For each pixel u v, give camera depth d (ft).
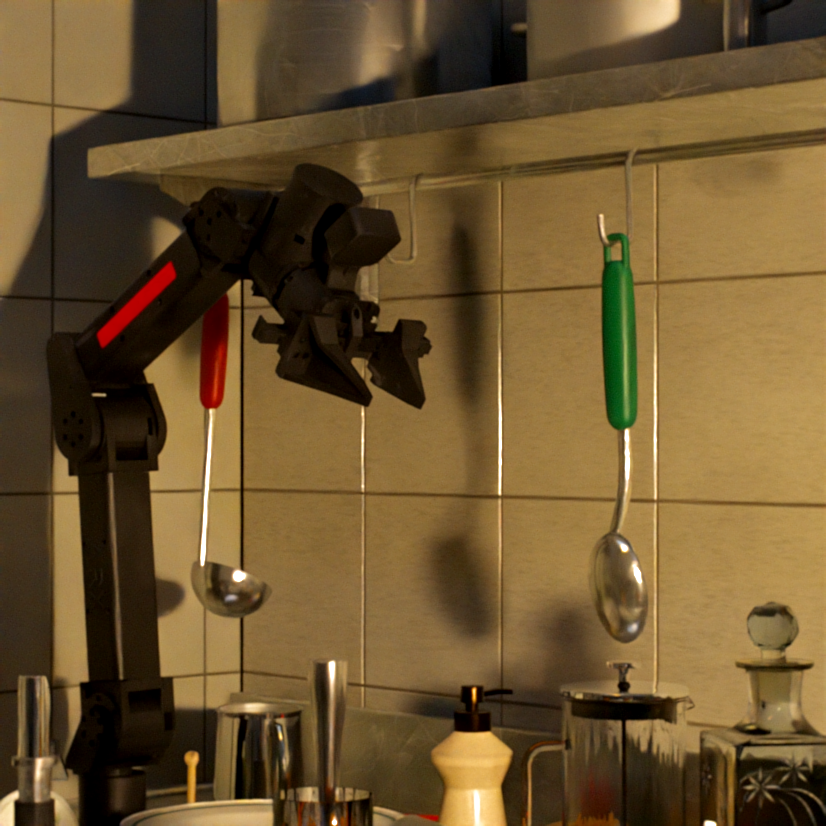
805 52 5.462
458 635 7.700
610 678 7.213
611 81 5.902
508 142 6.609
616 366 6.058
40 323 7.934
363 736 7.905
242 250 6.410
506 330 7.549
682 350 7.013
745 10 5.734
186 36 8.364
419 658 7.834
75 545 8.024
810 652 6.660
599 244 7.259
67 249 8.010
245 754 7.254
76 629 8.024
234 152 6.997
